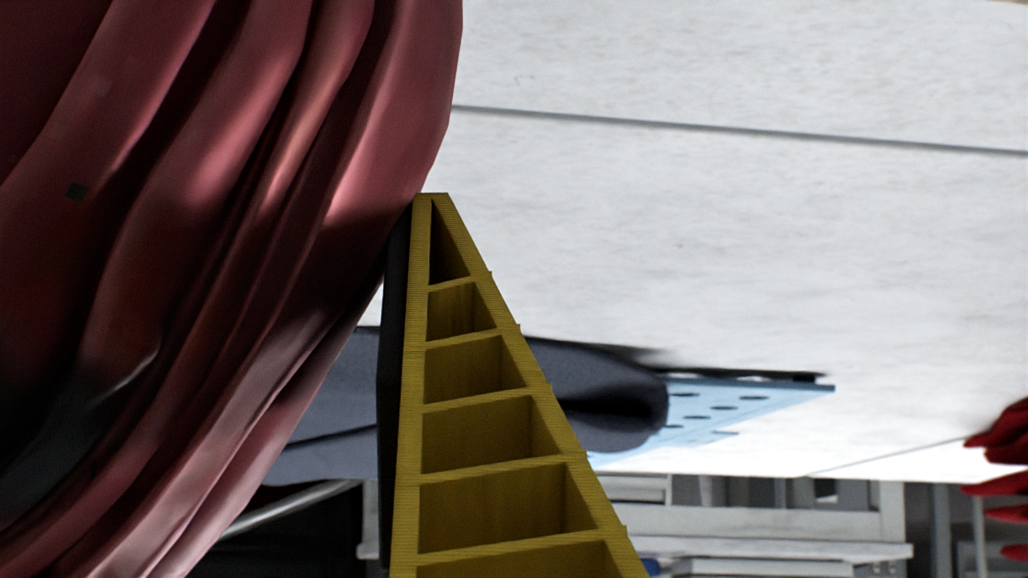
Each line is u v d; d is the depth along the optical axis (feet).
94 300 0.502
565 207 3.008
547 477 0.453
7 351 0.498
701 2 2.103
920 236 3.175
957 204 2.964
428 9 0.558
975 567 22.786
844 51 2.259
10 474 0.515
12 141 0.495
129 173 0.503
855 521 13.324
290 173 0.526
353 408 4.672
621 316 3.885
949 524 24.727
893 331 4.017
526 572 0.423
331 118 0.546
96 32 0.503
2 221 0.489
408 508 0.435
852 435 5.663
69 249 0.497
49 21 0.497
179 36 0.504
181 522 0.560
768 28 2.183
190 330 0.521
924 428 5.496
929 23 2.162
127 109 0.496
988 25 2.166
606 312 3.846
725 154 2.700
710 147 2.666
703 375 4.606
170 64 0.503
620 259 3.369
